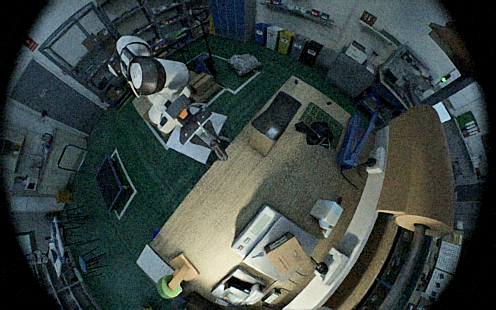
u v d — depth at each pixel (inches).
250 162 22.56
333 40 56.18
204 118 14.02
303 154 22.81
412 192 4.33
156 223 46.58
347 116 25.84
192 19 87.53
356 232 12.18
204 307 10.78
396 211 5.12
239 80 74.23
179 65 10.35
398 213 4.83
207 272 15.55
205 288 14.11
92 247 34.12
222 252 17.15
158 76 7.94
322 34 57.91
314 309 6.95
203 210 19.80
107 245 37.64
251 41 95.08
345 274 8.62
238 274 14.97
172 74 9.54
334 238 18.62
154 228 45.59
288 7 50.07
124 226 44.16
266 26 71.93
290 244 12.93
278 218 16.06
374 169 15.17
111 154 59.38
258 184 21.24
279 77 75.13
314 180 21.06
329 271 10.03
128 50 7.08
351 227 13.80
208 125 14.26
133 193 51.22
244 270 15.34
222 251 17.22
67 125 42.02
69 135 45.32
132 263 36.33
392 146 8.93
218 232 18.48
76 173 53.62
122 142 62.14
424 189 3.29
